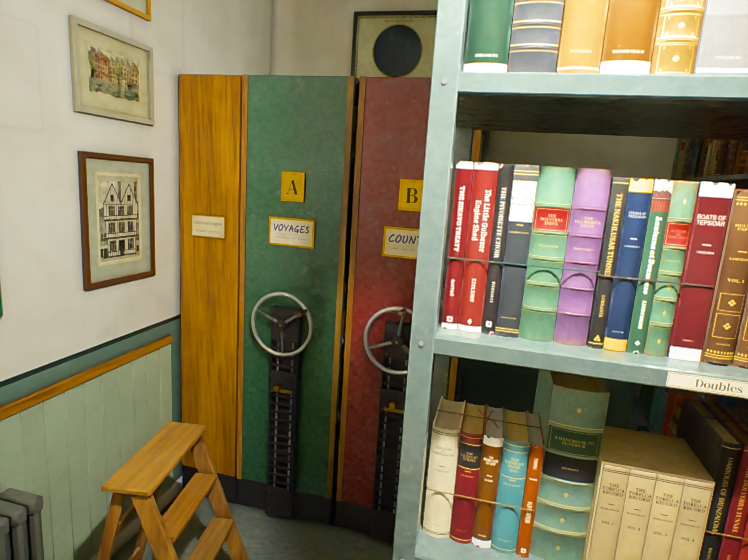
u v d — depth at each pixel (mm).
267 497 2664
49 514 1981
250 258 2503
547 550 780
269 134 2367
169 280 2573
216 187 2483
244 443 2702
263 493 2726
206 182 2492
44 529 1965
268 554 2433
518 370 3317
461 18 626
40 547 1733
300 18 3281
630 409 3114
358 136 2257
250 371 2615
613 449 765
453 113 648
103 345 2178
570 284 696
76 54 1859
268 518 2690
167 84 2394
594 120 790
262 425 2653
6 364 1746
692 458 754
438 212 674
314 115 2297
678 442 802
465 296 734
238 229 2496
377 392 2455
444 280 1057
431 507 812
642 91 592
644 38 600
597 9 608
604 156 2972
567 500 758
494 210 711
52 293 1896
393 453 2472
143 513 1646
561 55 630
